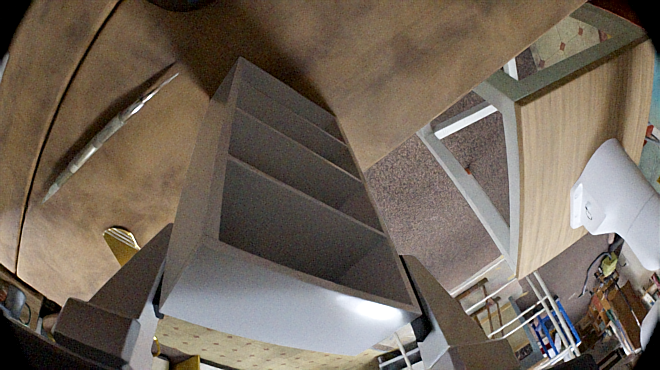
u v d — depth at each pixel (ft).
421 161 4.174
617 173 1.198
